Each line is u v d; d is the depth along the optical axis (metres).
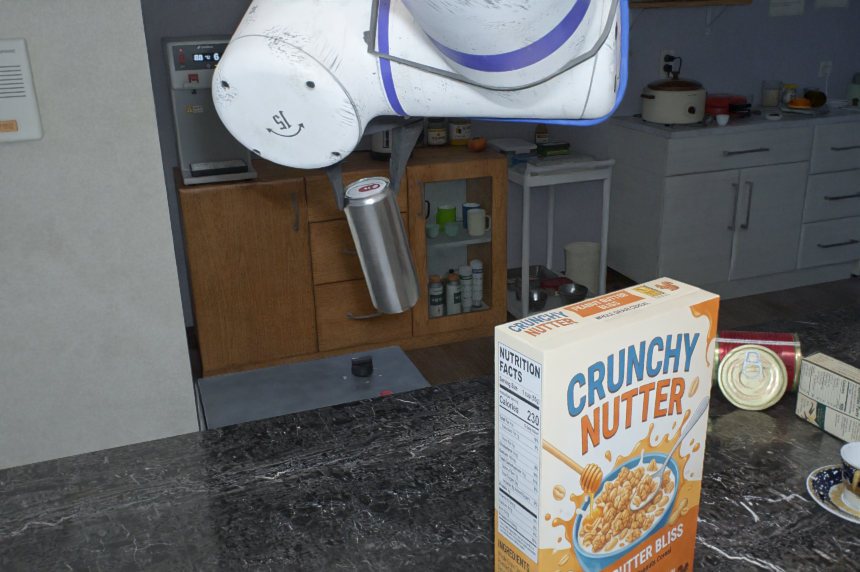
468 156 3.331
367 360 1.620
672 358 0.712
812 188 3.820
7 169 1.440
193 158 3.040
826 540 0.877
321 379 1.617
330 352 3.373
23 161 1.445
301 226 3.103
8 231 1.472
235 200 2.989
